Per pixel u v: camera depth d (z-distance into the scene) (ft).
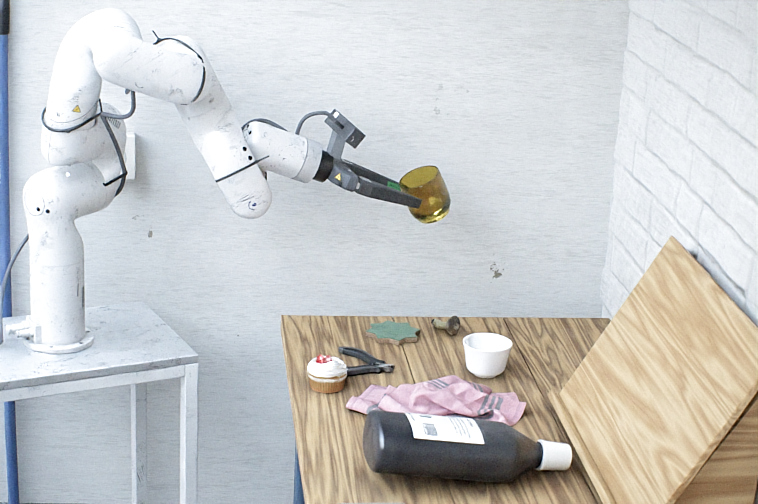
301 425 8.113
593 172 9.862
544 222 9.926
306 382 8.659
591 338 9.530
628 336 8.134
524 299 10.074
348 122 8.852
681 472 6.921
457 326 9.456
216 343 9.939
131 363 8.671
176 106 8.529
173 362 8.792
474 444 7.428
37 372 8.464
